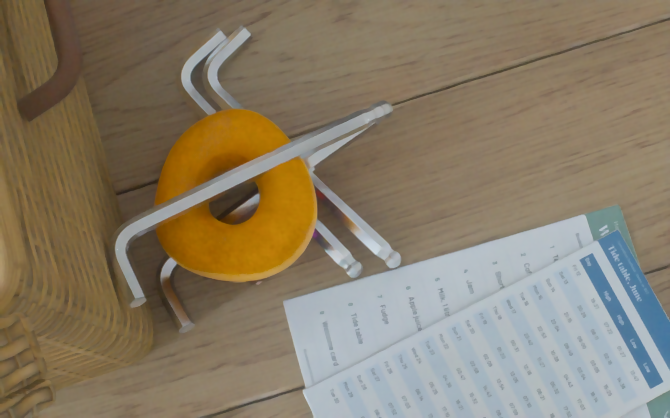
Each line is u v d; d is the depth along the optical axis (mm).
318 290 651
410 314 645
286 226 608
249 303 651
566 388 630
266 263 607
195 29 697
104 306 550
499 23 695
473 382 632
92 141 649
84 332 530
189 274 656
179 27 697
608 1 699
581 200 665
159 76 689
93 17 700
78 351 552
